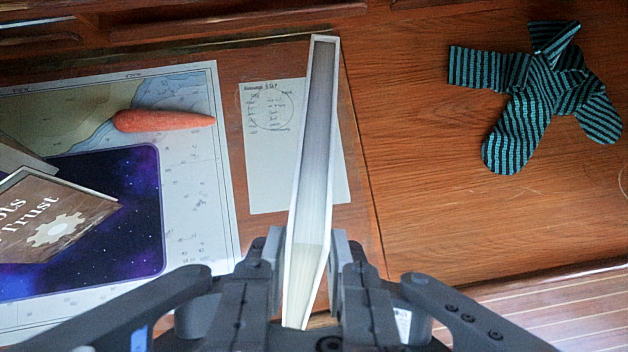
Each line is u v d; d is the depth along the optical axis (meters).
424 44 0.664
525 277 0.546
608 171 0.621
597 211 0.602
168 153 0.589
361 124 0.619
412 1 0.660
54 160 0.572
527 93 0.625
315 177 0.173
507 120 0.627
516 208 0.596
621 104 0.654
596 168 0.621
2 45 0.594
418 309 0.107
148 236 0.551
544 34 0.676
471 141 0.621
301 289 0.210
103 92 0.609
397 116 0.626
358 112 0.624
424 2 0.669
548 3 0.701
